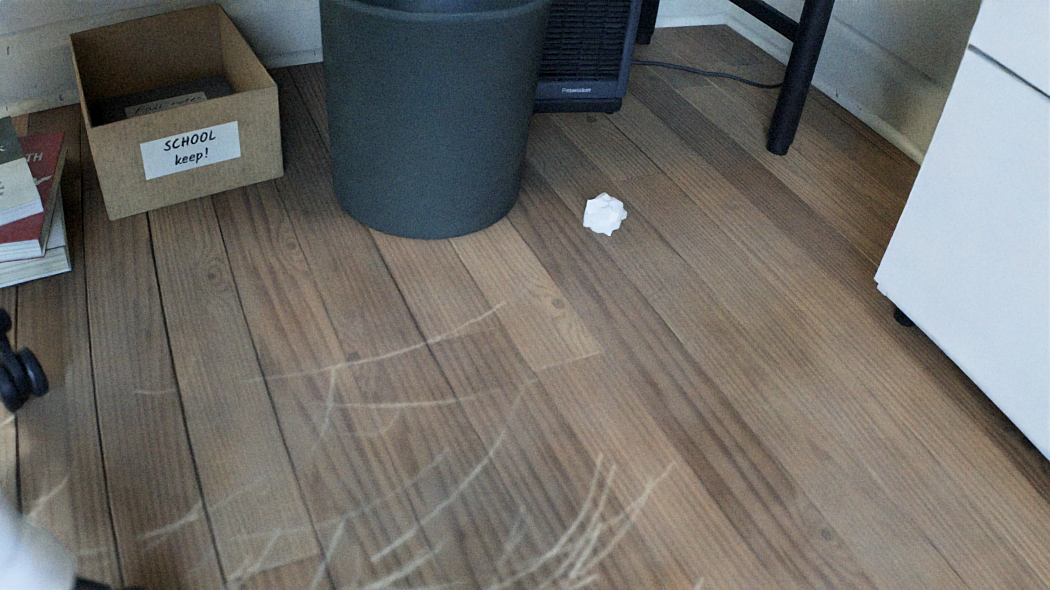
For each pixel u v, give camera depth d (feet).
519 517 2.256
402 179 2.954
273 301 2.803
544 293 2.991
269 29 4.031
